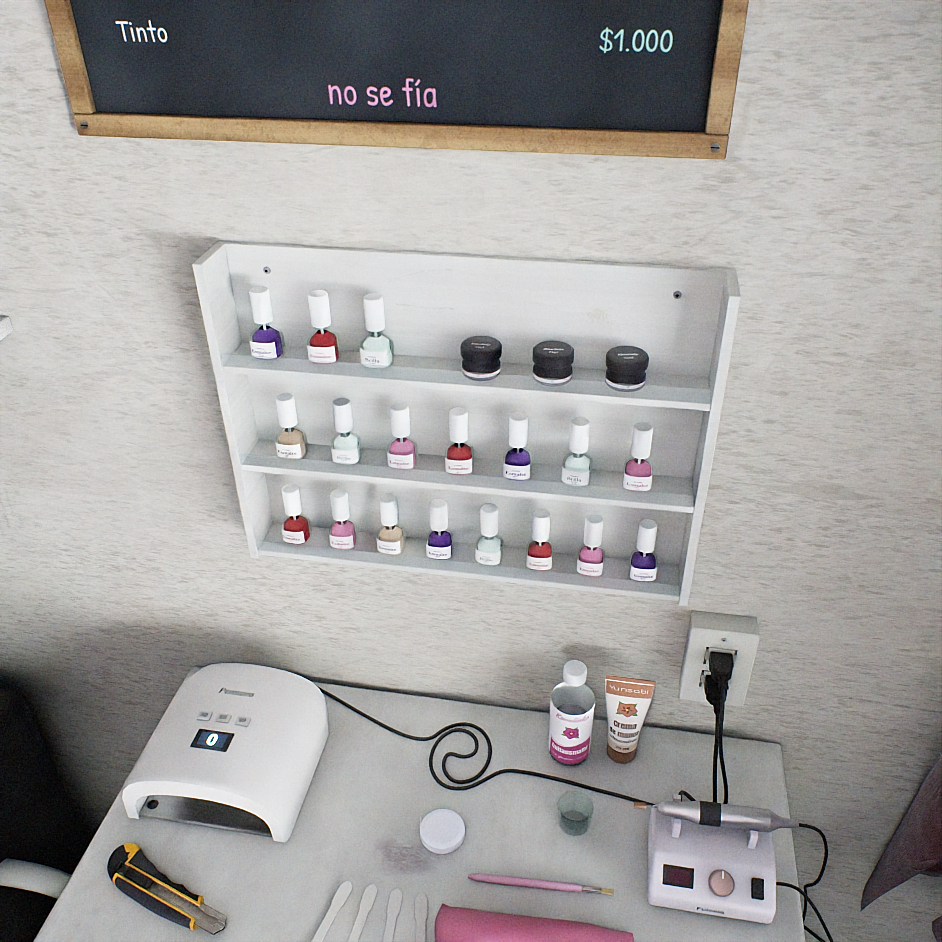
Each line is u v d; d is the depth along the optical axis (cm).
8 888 130.1
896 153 73.7
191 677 113.8
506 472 92.9
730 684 106.6
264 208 86.3
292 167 83.5
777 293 82.1
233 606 119.2
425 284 86.9
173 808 106.1
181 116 81.3
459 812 106.1
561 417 92.6
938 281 79.0
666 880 94.7
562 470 92.1
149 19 77.5
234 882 99.2
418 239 85.3
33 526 117.3
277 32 76.2
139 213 89.0
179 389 100.4
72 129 85.2
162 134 82.3
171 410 102.3
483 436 95.7
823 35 69.9
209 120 80.7
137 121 82.0
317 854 101.9
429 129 77.7
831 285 80.8
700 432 90.4
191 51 78.4
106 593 122.3
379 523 105.2
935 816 106.2
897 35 69.0
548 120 76.3
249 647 123.4
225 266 88.8
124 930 95.0
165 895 97.0
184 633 124.1
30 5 79.4
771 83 72.4
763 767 110.7
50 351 100.6
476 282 85.8
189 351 97.3
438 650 117.0
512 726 116.4
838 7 68.6
